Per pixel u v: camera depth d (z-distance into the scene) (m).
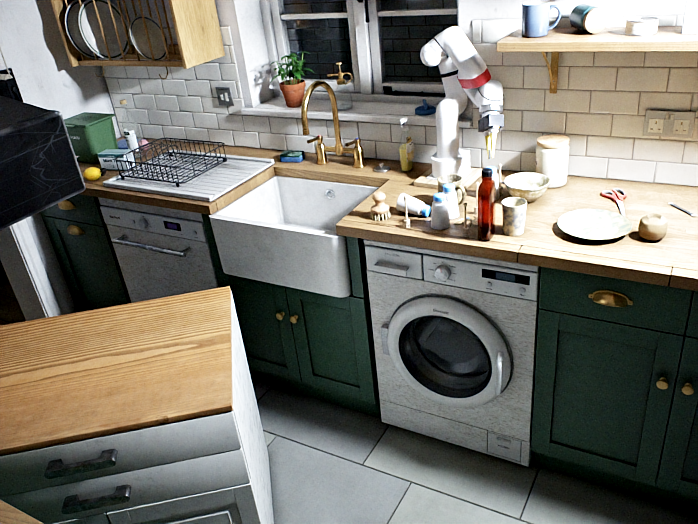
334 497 2.265
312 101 2.832
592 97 2.113
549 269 1.831
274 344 2.636
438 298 2.085
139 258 2.811
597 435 2.041
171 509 1.687
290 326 2.517
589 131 2.171
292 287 2.360
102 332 1.919
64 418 1.582
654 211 1.964
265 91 2.906
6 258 3.075
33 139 0.342
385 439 2.489
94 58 2.914
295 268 2.301
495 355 2.044
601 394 1.959
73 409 1.610
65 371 1.760
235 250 2.414
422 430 2.459
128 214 2.692
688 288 1.637
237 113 2.903
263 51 2.848
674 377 1.799
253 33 2.769
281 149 2.877
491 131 2.106
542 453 2.181
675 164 2.085
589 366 1.932
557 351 1.960
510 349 2.068
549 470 2.270
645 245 1.786
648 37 1.787
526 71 2.179
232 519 1.749
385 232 2.036
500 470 2.293
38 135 0.344
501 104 2.115
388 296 2.213
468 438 2.355
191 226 2.527
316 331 2.469
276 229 2.251
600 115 2.128
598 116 2.133
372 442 2.482
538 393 2.066
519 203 1.924
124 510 1.660
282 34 2.819
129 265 2.875
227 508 1.728
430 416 2.399
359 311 2.289
